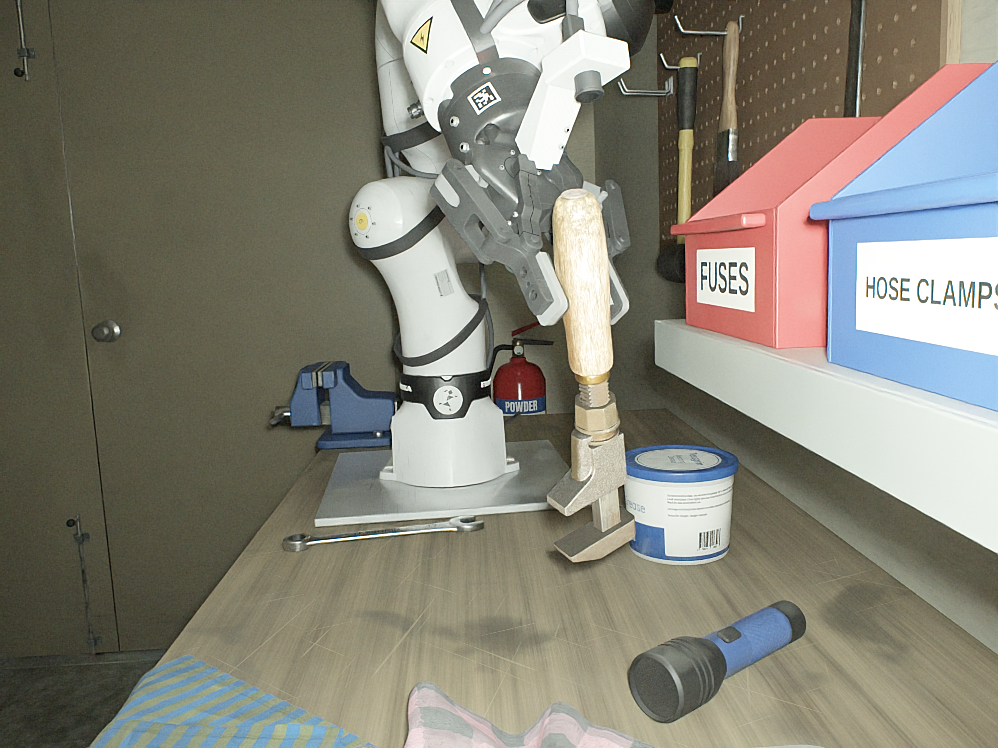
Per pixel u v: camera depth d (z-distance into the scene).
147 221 2.342
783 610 0.599
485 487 1.016
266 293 2.386
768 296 0.364
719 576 0.737
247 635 0.656
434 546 0.844
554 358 2.328
